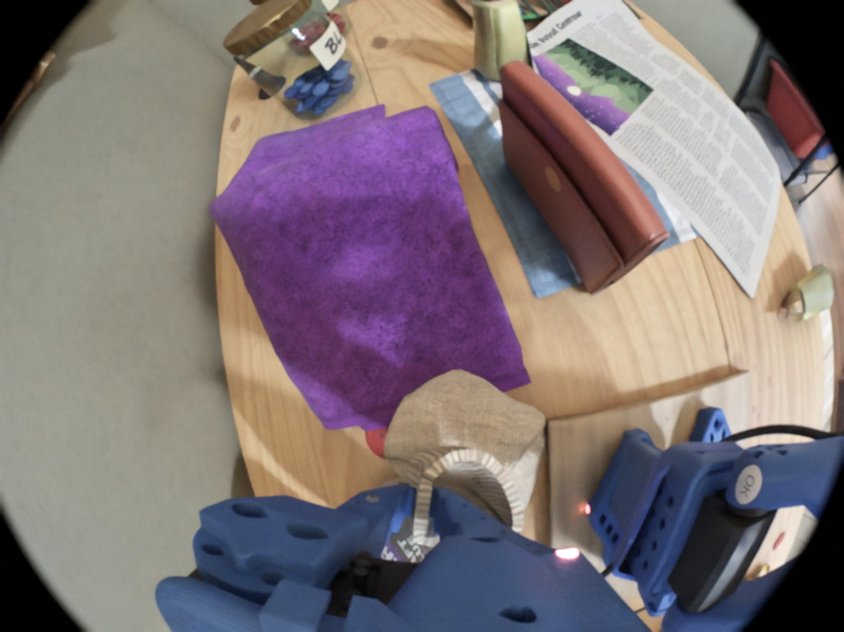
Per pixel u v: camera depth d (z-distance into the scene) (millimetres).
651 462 92
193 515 170
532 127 130
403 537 132
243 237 193
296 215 185
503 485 102
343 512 52
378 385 195
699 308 154
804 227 511
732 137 143
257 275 196
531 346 185
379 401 193
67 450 91
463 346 189
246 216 189
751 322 137
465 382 165
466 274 190
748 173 138
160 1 132
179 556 138
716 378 144
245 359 242
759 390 127
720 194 150
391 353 196
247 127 287
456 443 159
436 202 189
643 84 173
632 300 170
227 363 248
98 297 147
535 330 186
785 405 111
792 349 114
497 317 183
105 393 138
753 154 134
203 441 210
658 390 158
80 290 131
